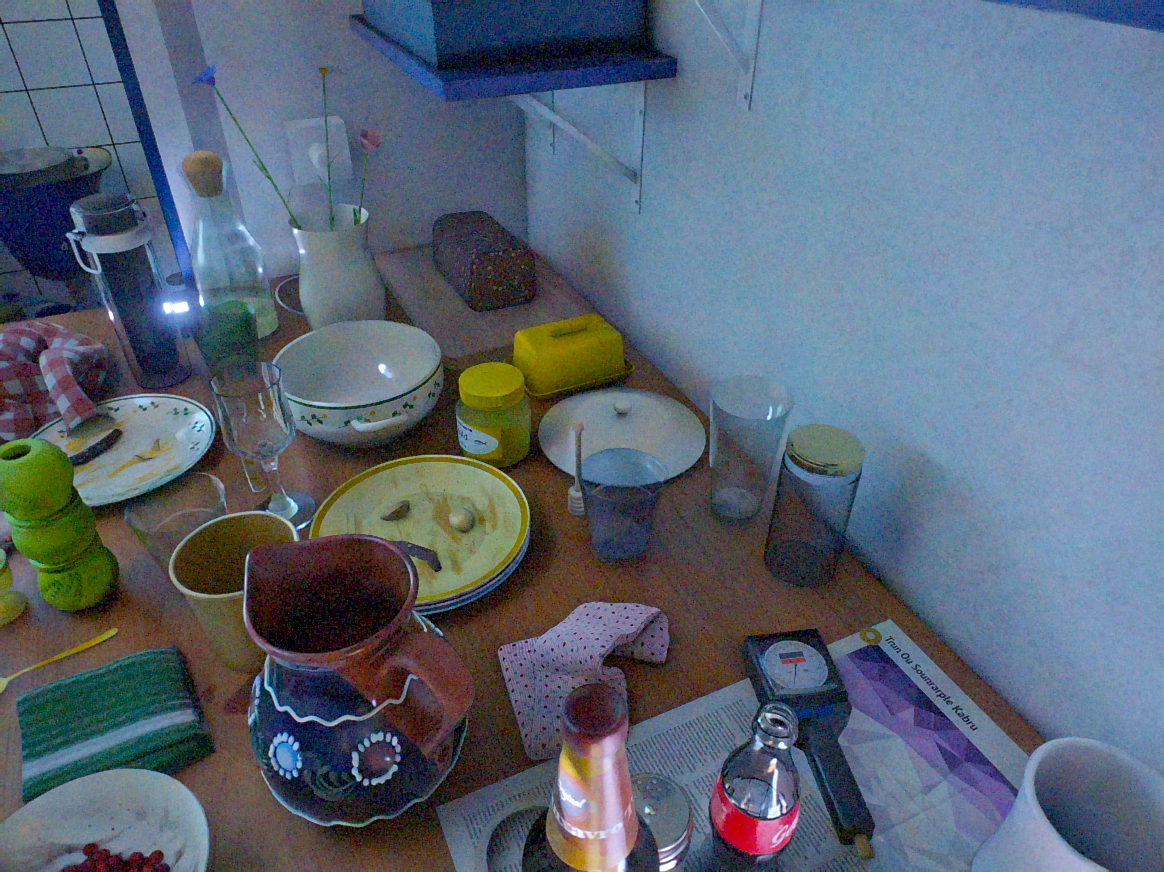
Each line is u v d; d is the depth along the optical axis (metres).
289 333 1.145
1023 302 0.574
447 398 1.010
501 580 0.731
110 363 1.078
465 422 0.862
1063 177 0.525
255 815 0.574
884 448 0.742
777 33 0.736
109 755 0.592
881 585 0.754
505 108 1.317
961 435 0.656
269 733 0.516
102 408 0.962
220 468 0.895
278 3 1.107
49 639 0.701
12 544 0.796
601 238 1.182
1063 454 0.575
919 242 0.646
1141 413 0.516
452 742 0.555
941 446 0.678
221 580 0.694
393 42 0.958
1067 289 0.541
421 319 1.137
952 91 0.584
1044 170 0.535
